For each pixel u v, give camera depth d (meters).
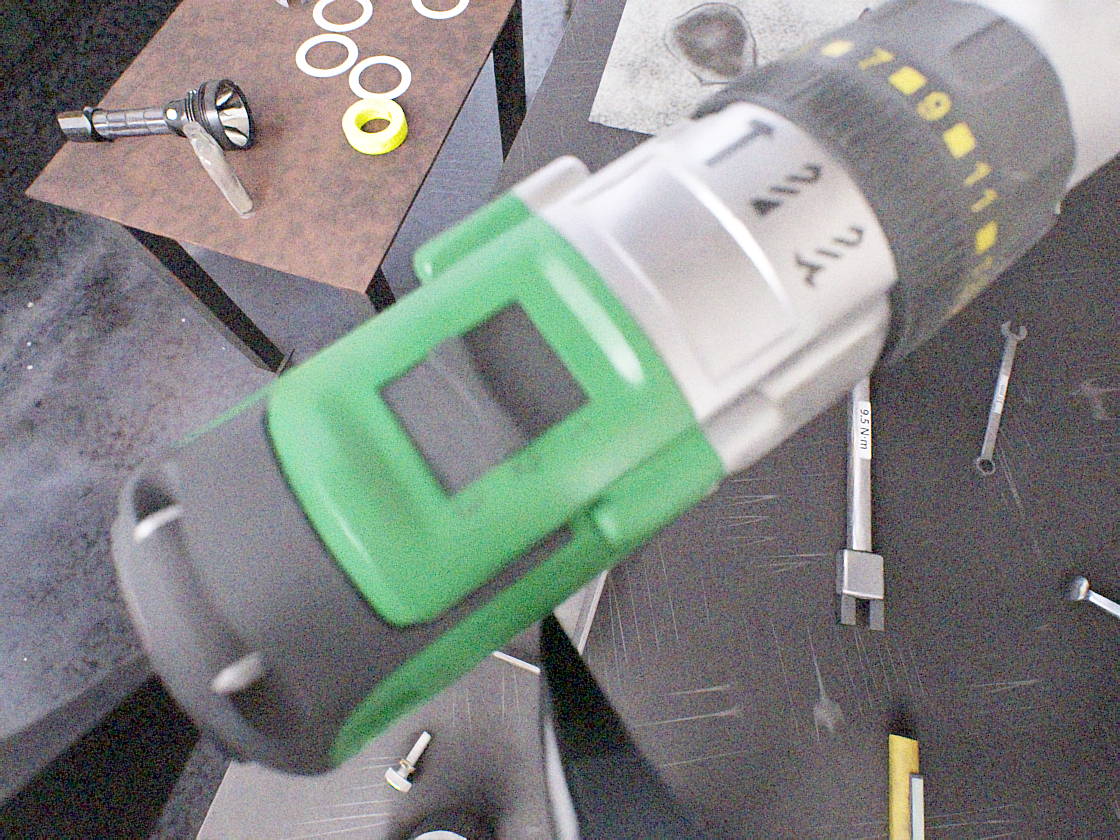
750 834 0.402
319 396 0.073
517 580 0.077
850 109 0.082
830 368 0.086
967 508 0.487
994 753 0.421
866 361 0.090
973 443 0.508
